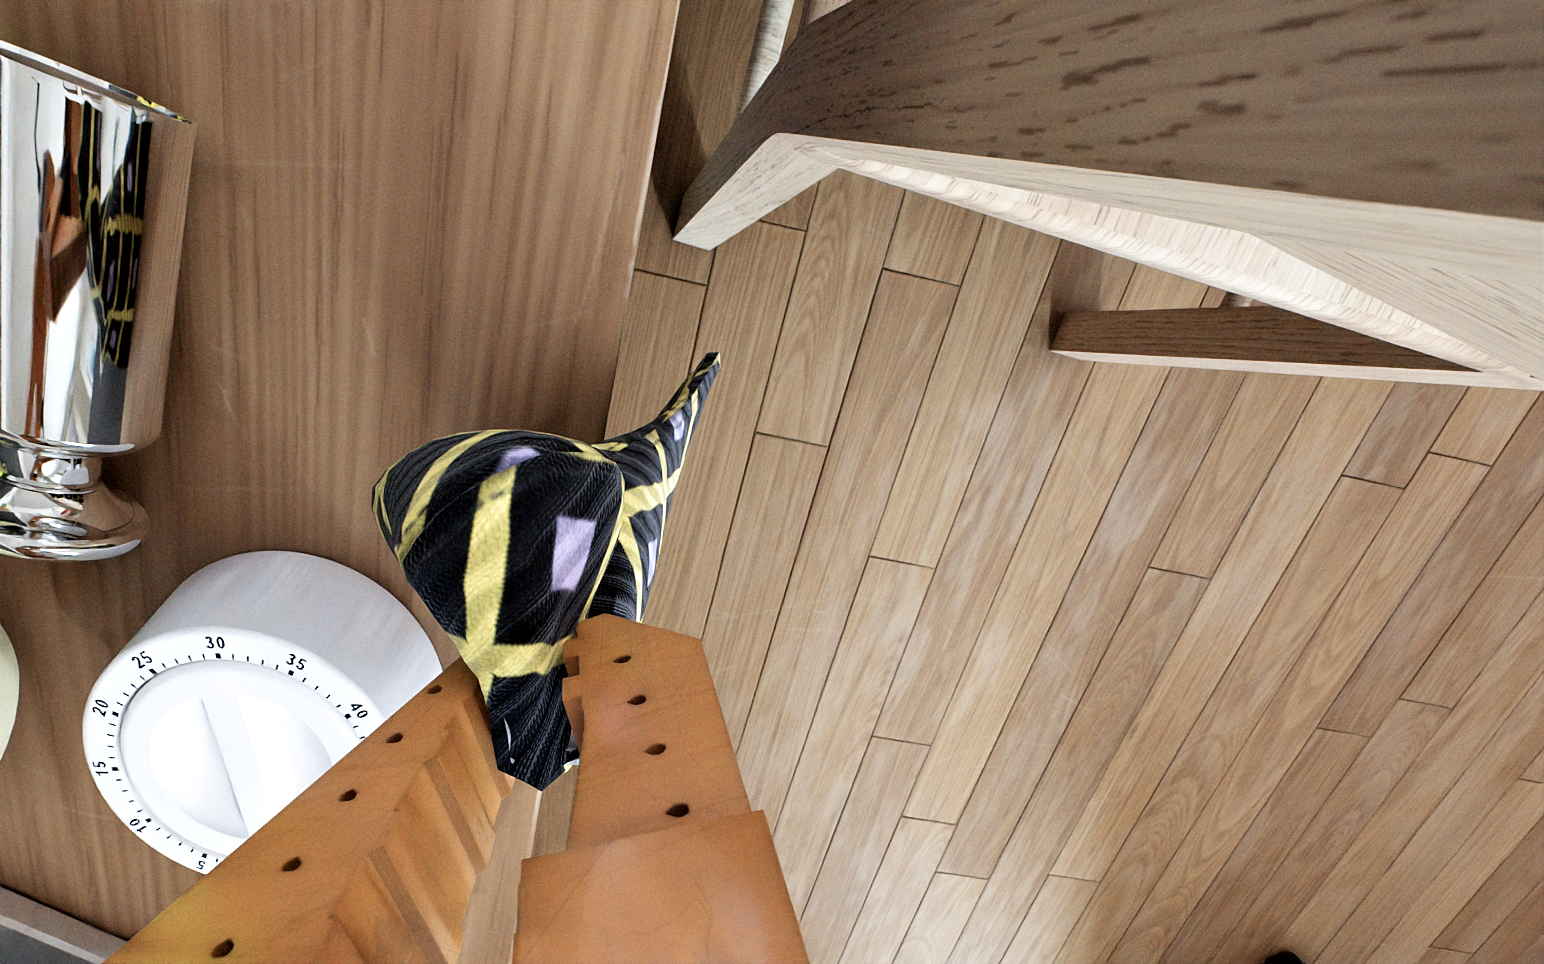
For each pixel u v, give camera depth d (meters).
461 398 0.187
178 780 0.189
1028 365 0.814
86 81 0.154
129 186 0.140
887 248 0.763
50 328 0.144
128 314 0.151
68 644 0.212
